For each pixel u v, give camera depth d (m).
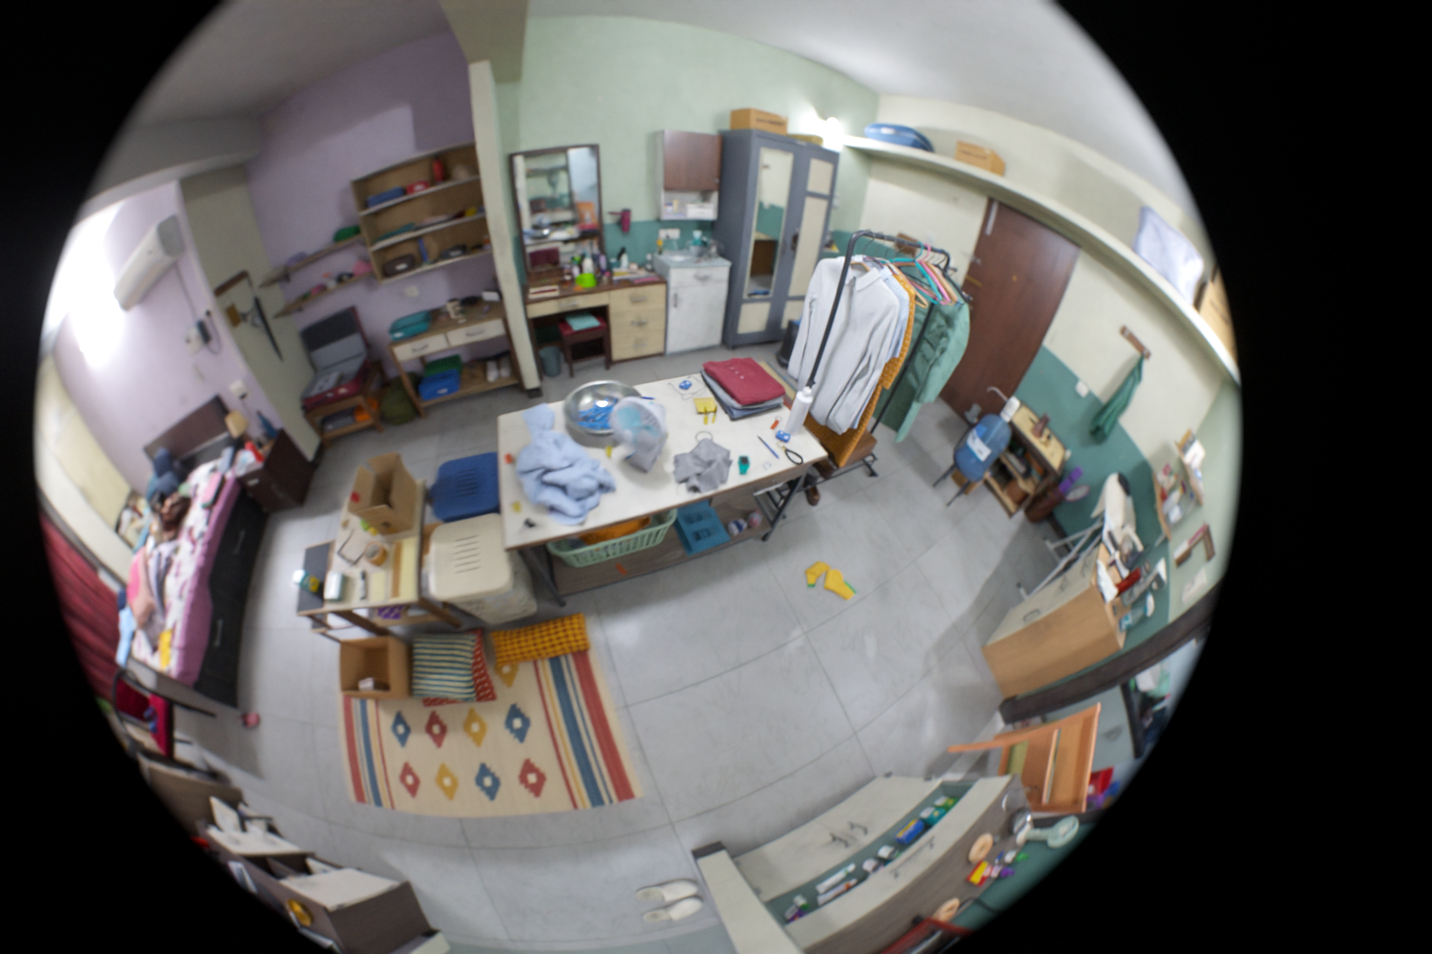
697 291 2.617
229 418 1.282
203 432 1.257
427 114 1.349
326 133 1.064
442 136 1.516
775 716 1.077
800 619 1.399
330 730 0.808
